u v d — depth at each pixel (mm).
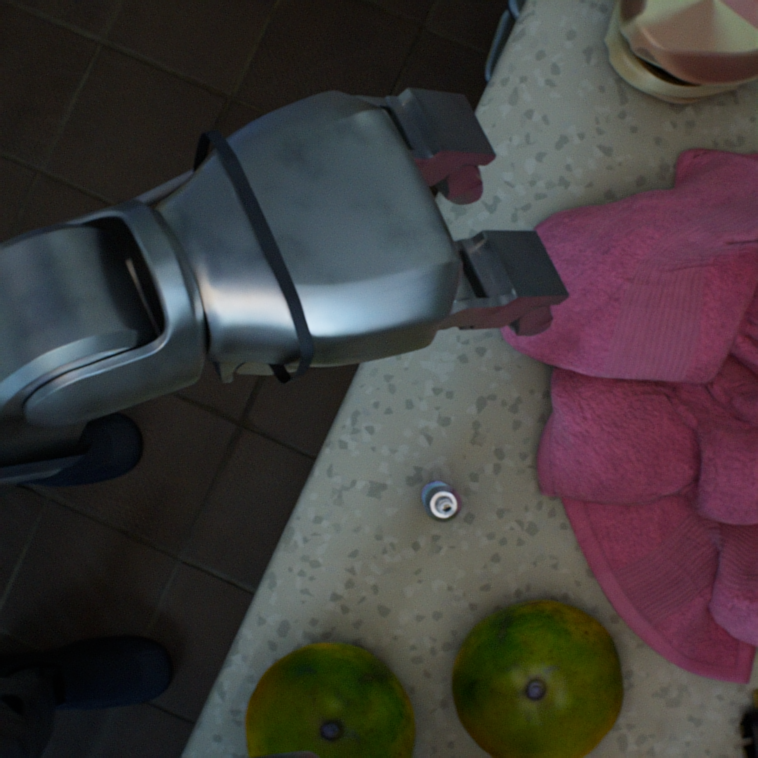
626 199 739
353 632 770
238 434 1654
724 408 741
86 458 1617
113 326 458
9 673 1622
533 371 774
